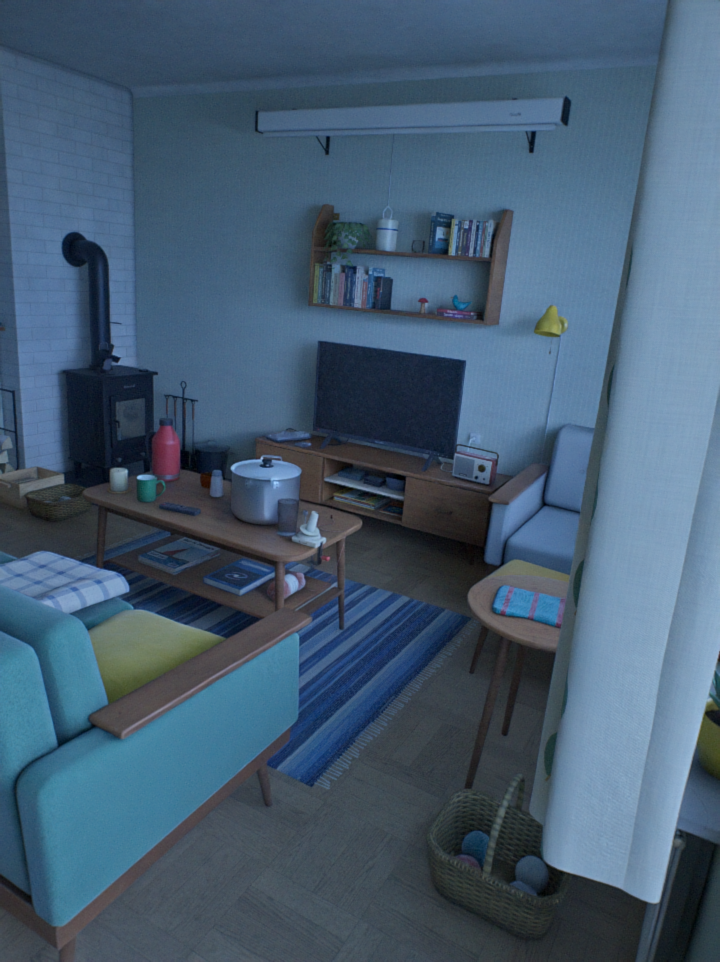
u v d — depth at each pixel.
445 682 2.625
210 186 4.437
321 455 3.985
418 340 3.953
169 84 4.370
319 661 2.689
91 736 1.291
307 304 4.267
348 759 2.168
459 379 3.668
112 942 1.533
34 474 4.314
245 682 1.615
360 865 1.784
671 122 0.569
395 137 3.768
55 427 4.594
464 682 2.635
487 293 3.700
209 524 2.620
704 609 0.658
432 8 2.801
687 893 1.301
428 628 3.011
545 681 2.686
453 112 3.230
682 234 0.585
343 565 2.856
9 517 3.876
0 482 4.022
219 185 4.401
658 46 3.023
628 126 3.210
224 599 2.684
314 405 4.153
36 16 3.286
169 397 5.004
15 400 4.199
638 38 2.947
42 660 1.236
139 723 1.317
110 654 1.655
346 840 1.859
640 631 0.680
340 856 1.806
